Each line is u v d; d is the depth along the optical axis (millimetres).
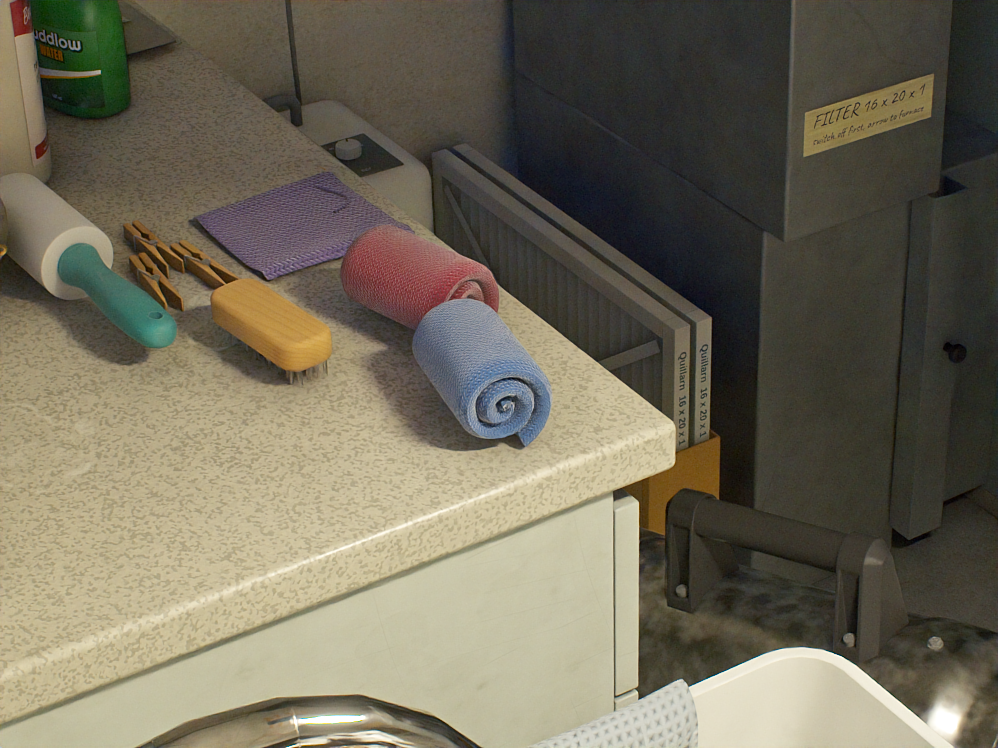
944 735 1919
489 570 1314
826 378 2516
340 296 1466
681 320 2388
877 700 1174
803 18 2212
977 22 2517
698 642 2074
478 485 1279
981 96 2551
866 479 2632
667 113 2455
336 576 1239
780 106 2267
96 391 1375
